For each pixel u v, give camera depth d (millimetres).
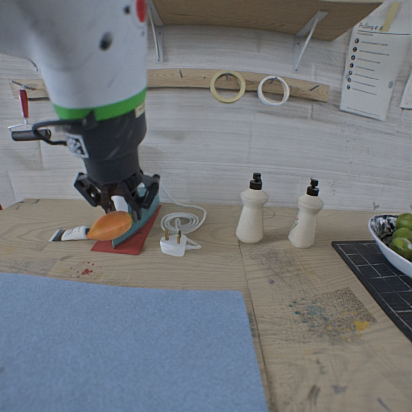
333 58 593
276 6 423
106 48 138
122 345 273
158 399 209
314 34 539
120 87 171
